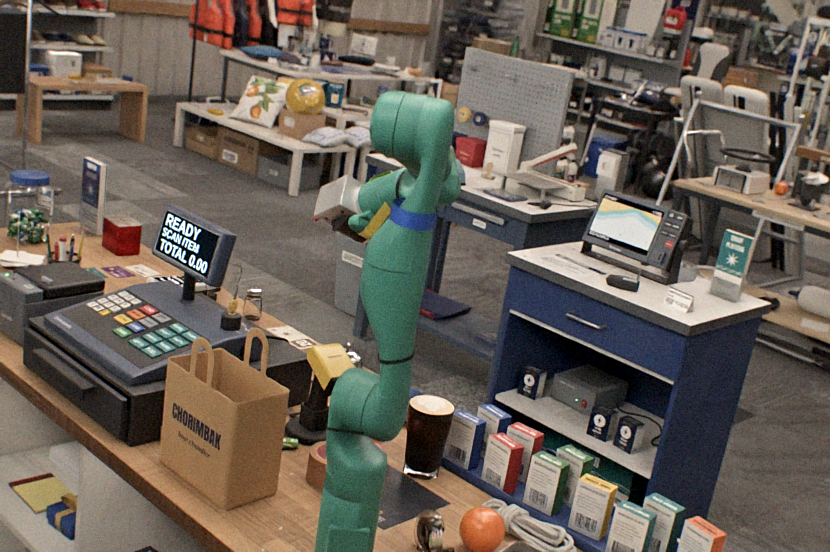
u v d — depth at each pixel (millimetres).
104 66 9805
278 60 8778
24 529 2369
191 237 2175
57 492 2519
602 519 1850
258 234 6586
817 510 4169
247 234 6550
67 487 2562
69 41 9129
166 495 1797
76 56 9147
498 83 5028
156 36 10119
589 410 3591
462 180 4556
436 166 1431
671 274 3397
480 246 7123
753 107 7133
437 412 1946
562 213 4432
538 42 14161
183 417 1828
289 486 1887
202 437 1794
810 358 5847
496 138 4893
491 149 4921
